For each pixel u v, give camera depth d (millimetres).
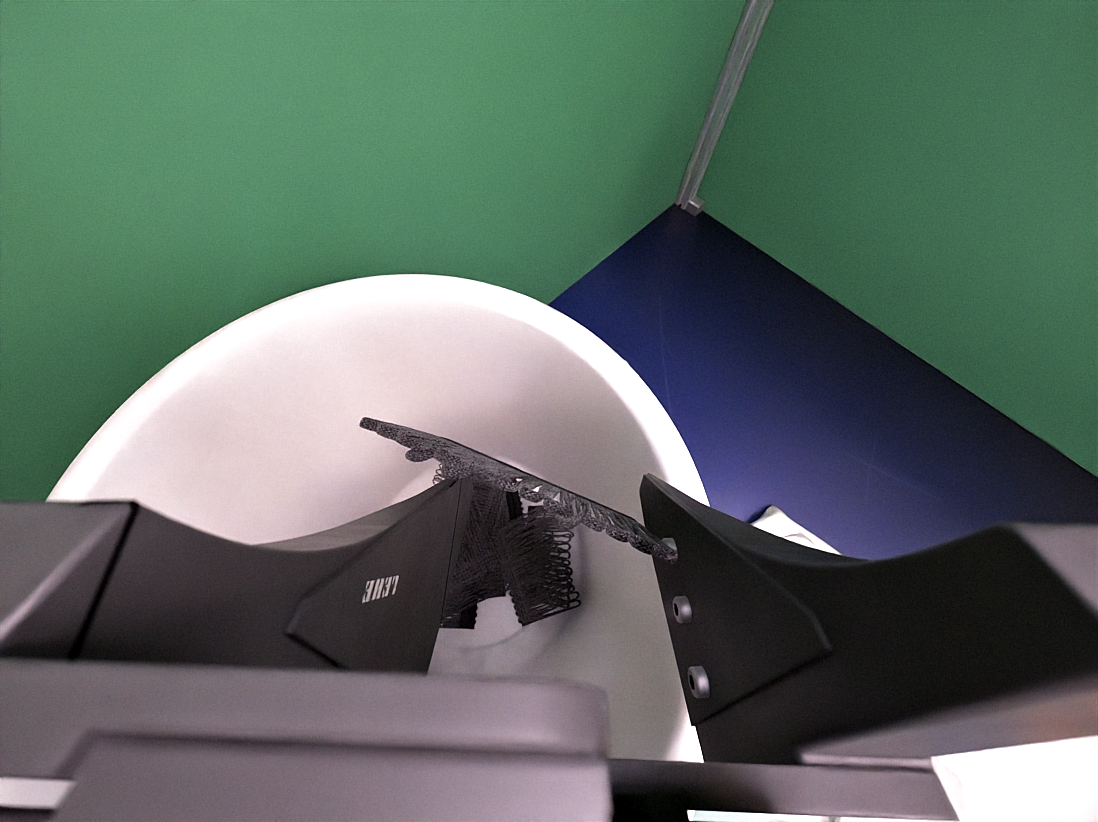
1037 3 279
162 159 170
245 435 236
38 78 134
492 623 389
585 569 375
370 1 182
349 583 66
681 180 563
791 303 532
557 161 349
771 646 62
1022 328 404
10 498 221
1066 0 270
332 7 174
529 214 373
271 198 210
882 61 353
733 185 533
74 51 136
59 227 162
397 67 209
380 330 233
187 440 208
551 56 271
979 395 476
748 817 338
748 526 86
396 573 84
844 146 414
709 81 434
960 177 365
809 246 511
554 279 498
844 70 376
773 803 54
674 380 491
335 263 263
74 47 135
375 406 301
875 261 465
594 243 507
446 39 216
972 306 423
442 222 304
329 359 240
